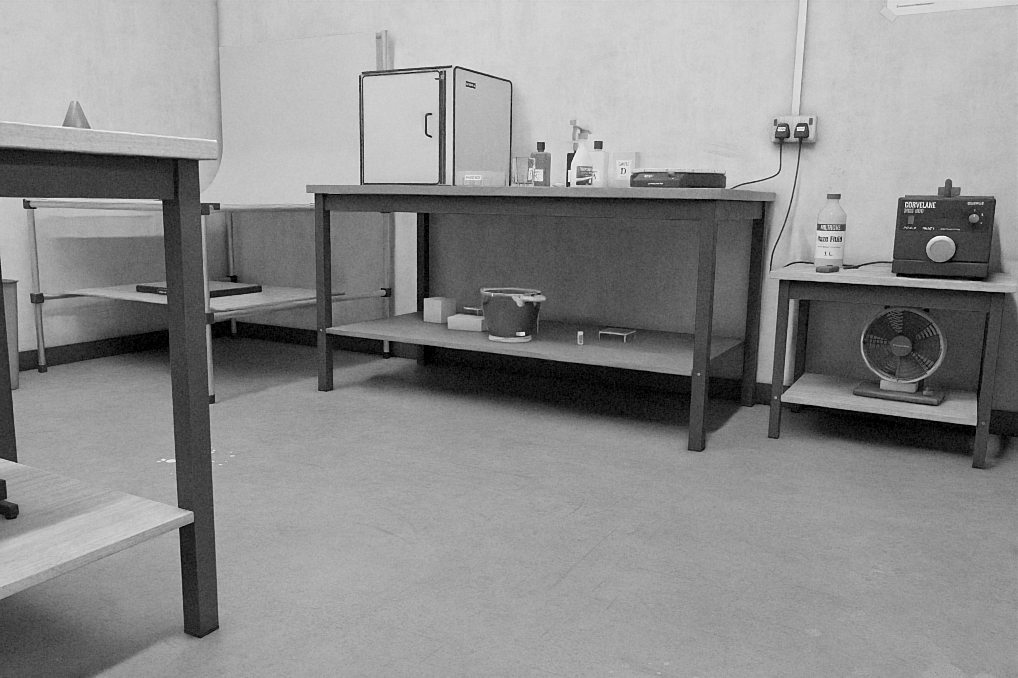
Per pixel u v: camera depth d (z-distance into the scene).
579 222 3.302
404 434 2.575
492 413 2.847
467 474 2.211
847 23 2.743
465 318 3.080
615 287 3.266
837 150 2.811
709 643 1.383
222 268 4.253
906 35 2.666
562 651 1.351
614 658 1.333
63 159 1.096
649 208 2.428
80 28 3.470
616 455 2.400
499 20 3.348
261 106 3.893
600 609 1.492
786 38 2.840
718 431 2.672
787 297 2.521
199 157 1.250
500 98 3.242
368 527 1.844
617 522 1.898
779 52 2.857
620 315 3.272
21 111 3.290
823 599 1.545
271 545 1.740
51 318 3.481
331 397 3.033
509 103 3.307
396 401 2.991
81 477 2.135
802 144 2.862
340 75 3.649
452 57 3.475
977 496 2.111
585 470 2.261
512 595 1.539
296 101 3.788
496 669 1.295
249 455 2.340
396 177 3.127
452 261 3.614
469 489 2.097
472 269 3.571
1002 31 2.542
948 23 2.607
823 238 2.687
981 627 1.452
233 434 2.542
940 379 2.756
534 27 3.279
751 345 2.967
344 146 3.690
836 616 1.482
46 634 1.375
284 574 1.608
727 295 3.058
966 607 1.523
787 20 2.831
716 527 1.879
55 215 3.453
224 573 1.608
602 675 1.284
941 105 2.646
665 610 1.492
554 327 3.198
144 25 3.729
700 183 2.595
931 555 1.748
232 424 2.653
